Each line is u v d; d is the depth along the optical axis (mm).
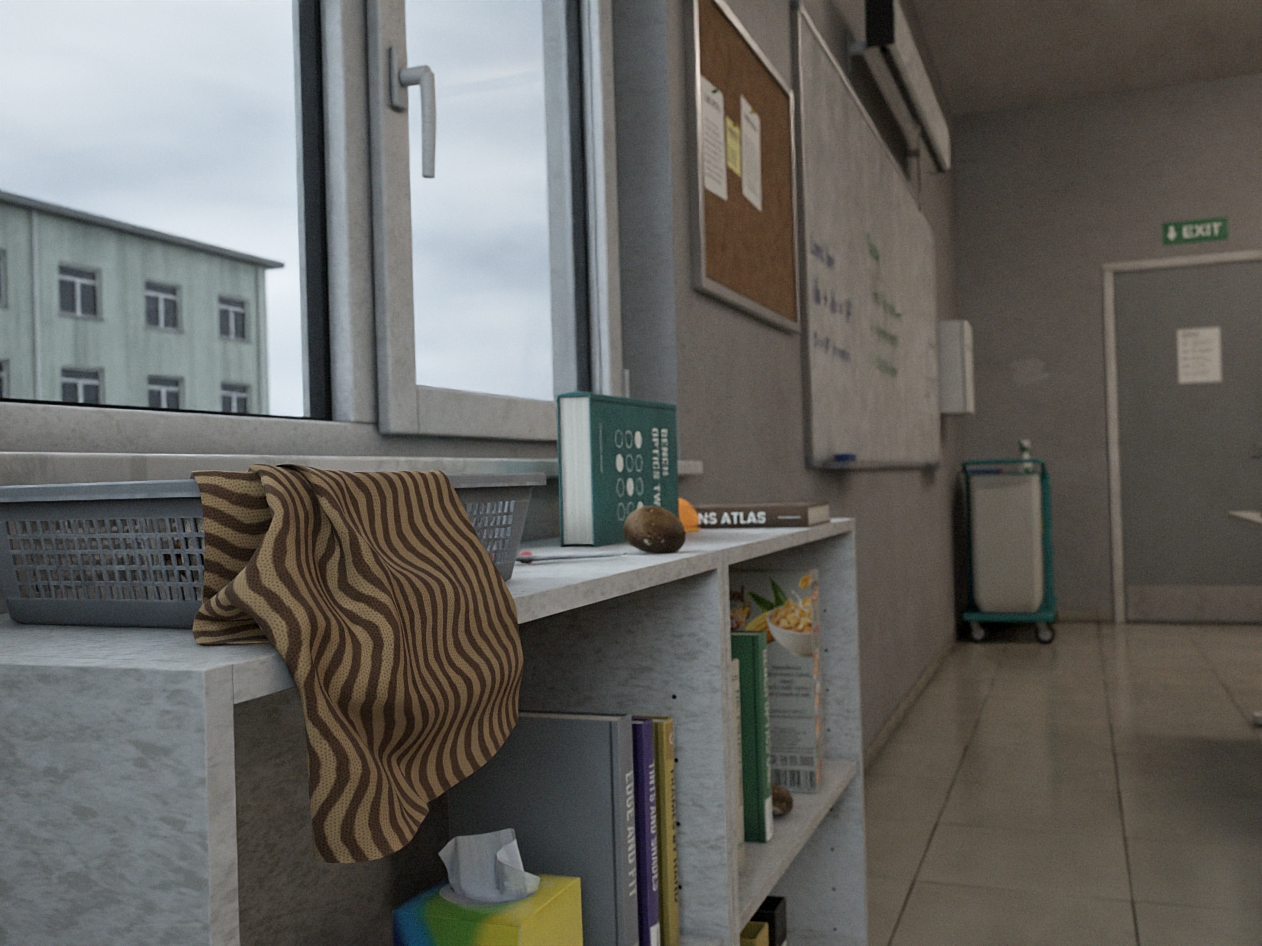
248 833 919
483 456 1585
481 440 1581
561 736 1027
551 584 828
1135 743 3892
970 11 5588
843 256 3480
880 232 4175
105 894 498
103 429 968
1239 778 3423
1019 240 7076
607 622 1203
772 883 1343
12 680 516
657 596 1183
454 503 728
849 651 1863
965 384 5803
